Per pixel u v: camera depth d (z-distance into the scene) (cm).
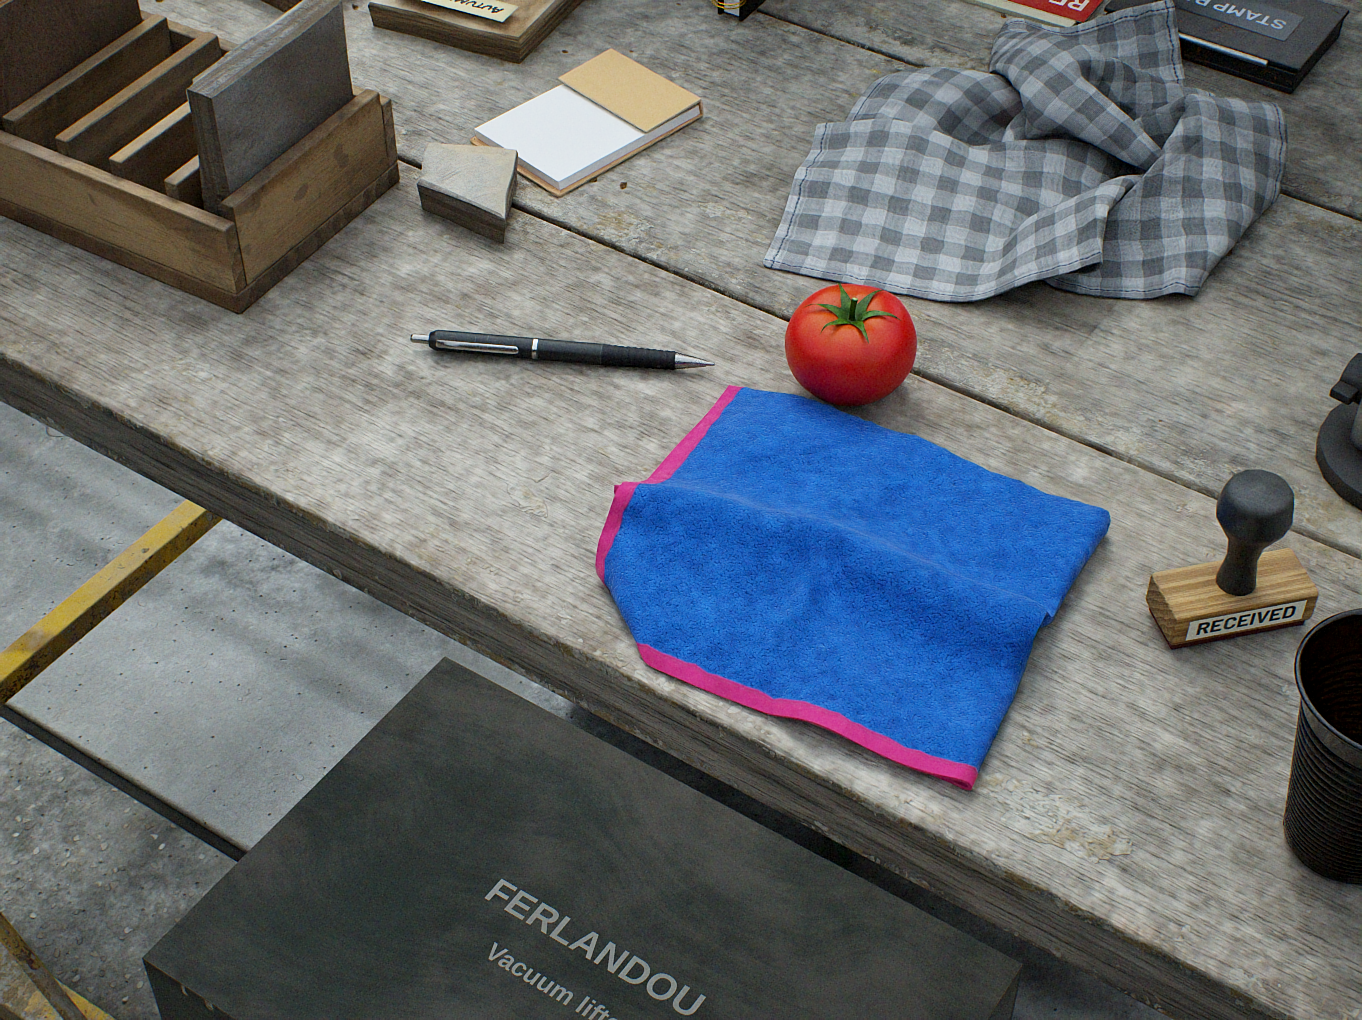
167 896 167.6
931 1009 137.1
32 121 100.3
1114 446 91.3
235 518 92.4
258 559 195.0
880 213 102.6
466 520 87.9
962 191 103.2
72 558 195.1
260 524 91.4
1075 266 96.2
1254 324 97.4
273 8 117.6
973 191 103.2
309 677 184.5
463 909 142.7
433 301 98.5
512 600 84.5
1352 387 88.9
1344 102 110.9
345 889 143.9
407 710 155.5
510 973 139.0
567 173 104.8
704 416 92.3
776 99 111.0
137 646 187.1
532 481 89.6
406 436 91.7
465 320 97.5
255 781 176.1
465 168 103.1
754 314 97.9
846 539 82.9
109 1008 160.1
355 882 144.3
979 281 99.1
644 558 83.9
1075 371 94.9
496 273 100.1
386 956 140.0
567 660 83.6
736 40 115.2
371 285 99.4
